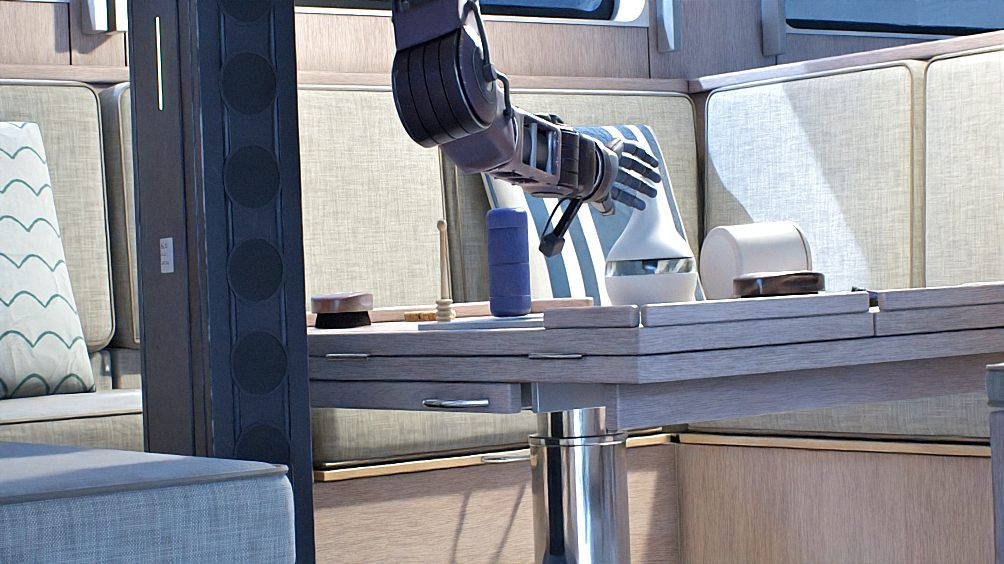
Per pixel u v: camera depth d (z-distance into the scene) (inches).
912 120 145.89
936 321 86.24
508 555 124.98
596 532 96.97
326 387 93.56
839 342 82.93
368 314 105.89
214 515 67.47
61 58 138.74
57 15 138.64
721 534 129.79
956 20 316.09
